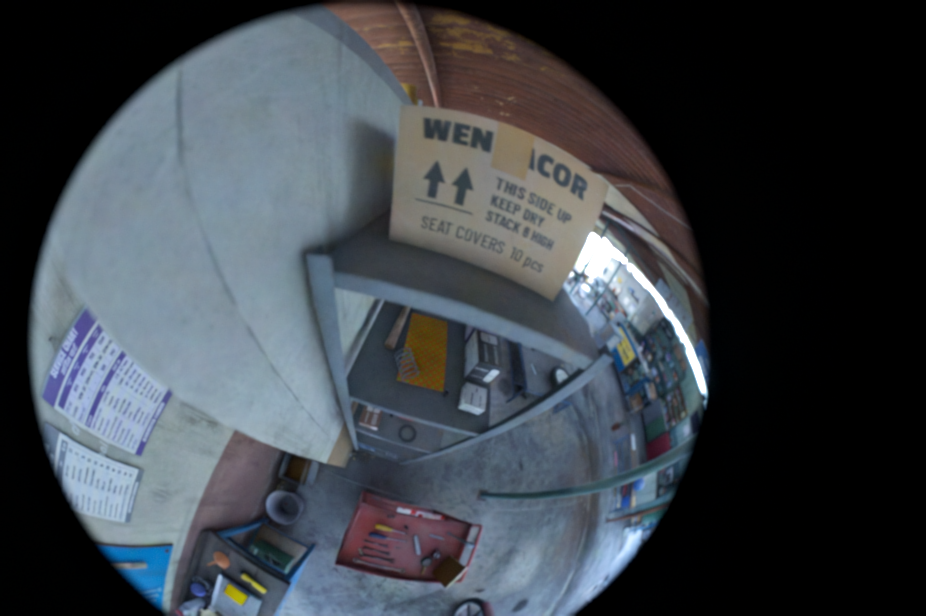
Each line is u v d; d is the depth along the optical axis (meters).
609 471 0.869
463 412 0.488
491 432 0.403
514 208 0.166
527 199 0.147
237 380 0.180
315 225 0.231
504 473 1.377
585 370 0.162
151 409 0.317
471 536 1.002
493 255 0.230
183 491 0.396
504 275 0.242
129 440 0.210
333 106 0.124
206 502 0.517
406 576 0.485
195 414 0.517
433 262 0.246
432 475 1.452
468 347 0.593
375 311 0.795
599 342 2.337
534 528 0.863
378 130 0.251
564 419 1.650
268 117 0.077
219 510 0.599
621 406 1.502
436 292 0.201
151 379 0.322
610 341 2.039
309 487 1.353
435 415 0.485
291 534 1.031
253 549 0.756
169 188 0.050
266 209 0.144
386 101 0.206
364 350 0.615
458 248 0.249
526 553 0.676
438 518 0.914
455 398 0.516
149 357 0.077
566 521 0.740
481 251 0.235
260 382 0.222
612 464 0.913
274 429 0.277
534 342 0.181
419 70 0.212
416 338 0.651
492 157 0.131
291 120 0.098
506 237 0.201
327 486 1.376
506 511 1.101
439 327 0.689
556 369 1.594
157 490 0.266
